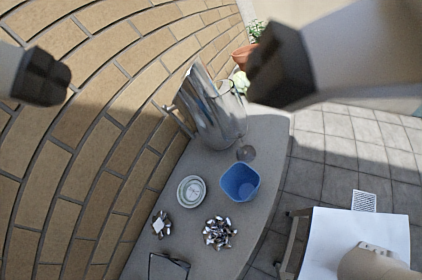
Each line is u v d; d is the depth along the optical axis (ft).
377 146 1.371
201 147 1.368
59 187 0.512
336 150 2.070
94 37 0.481
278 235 1.969
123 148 0.906
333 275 0.442
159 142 1.194
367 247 0.372
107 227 0.821
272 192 0.784
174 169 1.393
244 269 1.860
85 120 0.623
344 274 0.363
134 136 0.970
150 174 1.181
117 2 0.458
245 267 1.879
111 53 0.620
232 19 1.746
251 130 1.161
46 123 0.407
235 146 1.159
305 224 1.787
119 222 0.925
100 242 0.752
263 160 0.948
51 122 0.433
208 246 0.777
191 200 1.046
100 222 0.768
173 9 0.837
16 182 0.265
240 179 0.865
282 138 0.950
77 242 0.578
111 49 0.608
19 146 0.281
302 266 0.654
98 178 0.764
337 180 1.790
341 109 2.349
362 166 1.508
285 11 1.438
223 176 0.717
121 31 0.601
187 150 1.452
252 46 1.366
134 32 0.682
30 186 0.339
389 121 1.245
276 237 1.966
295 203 2.136
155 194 1.253
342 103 2.354
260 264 1.783
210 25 1.344
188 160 1.360
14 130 0.247
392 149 1.067
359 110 1.959
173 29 0.941
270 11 1.603
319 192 1.937
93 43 0.491
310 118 2.863
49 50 0.293
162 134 1.203
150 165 1.157
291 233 1.461
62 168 0.524
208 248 0.767
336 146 2.105
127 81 0.803
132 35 0.681
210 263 0.689
